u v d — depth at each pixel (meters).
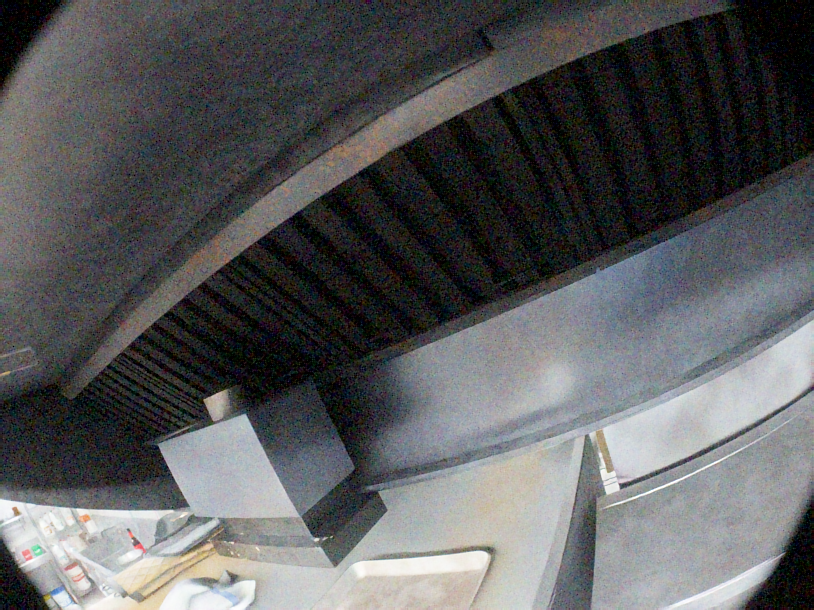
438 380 0.853
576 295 0.721
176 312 0.745
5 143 0.190
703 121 0.438
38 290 0.458
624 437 0.749
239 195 0.567
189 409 1.063
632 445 0.744
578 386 0.744
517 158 0.522
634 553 0.473
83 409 1.107
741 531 0.350
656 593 0.364
